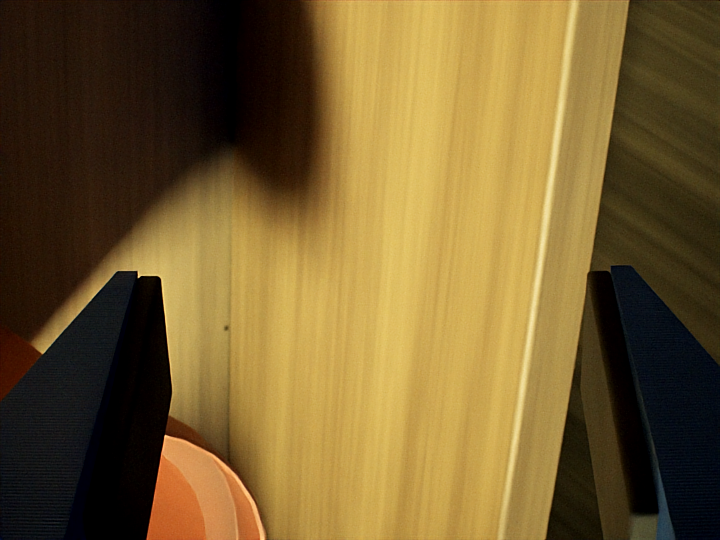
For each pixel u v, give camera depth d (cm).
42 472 11.6
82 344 13.2
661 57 47.4
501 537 41.0
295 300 45.3
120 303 13.8
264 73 43.2
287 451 48.3
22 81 40.5
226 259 47.7
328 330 44.4
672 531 10.9
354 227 41.9
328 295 43.9
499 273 37.7
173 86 43.5
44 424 12.1
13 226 42.4
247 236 46.4
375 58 39.0
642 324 13.3
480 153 36.9
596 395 13.6
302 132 42.5
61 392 12.5
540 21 34.0
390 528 44.9
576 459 57.1
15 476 11.6
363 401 44.1
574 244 36.8
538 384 38.6
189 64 43.5
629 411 12.5
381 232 41.0
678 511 11.1
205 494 36.5
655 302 13.6
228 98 44.9
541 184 35.5
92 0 40.6
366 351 43.2
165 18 42.3
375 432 44.1
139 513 12.9
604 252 52.6
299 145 42.8
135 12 41.6
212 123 45.0
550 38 33.9
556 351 38.4
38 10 39.7
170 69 43.2
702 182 47.2
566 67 33.9
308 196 43.2
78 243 44.0
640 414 12.4
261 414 48.9
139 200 44.7
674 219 49.9
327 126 41.5
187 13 42.6
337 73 40.5
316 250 43.7
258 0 42.3
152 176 44.5
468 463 41.0
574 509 57.7
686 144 47.4
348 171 41.4
